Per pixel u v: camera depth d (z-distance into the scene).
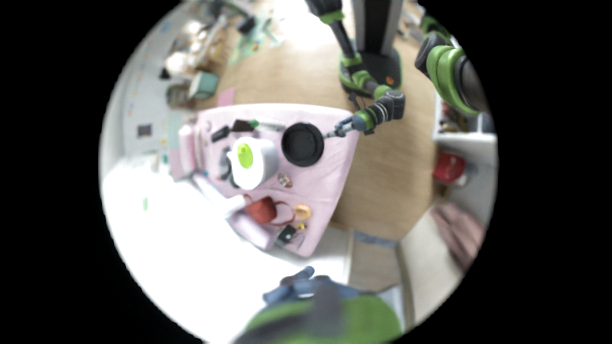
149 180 0.678
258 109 0.540
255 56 1.080
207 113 0.841
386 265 0.851
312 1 0.103
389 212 0.807
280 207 0.607
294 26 0.744
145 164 0.865
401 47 0.381
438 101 0.349
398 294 0.530
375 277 0.940
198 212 0.759
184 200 0.795
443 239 0.238
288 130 0.434
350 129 0.265
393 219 0.791
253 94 1.211
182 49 0.972
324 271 0.559
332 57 0.739
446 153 0.391
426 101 0.457
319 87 0.877
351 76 0.392
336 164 0.428
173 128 0.785
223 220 0.809
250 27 0.886
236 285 0.346
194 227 0.596
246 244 0.670
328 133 0.318
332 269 0.574
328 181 0.454
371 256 0.944
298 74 0.923
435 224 0.405
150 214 0.376
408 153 0.658
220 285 0.300
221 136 0.711
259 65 1.086
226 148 0.684
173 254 0.287
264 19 0.832
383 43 0.282
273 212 0.575
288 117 0.476
